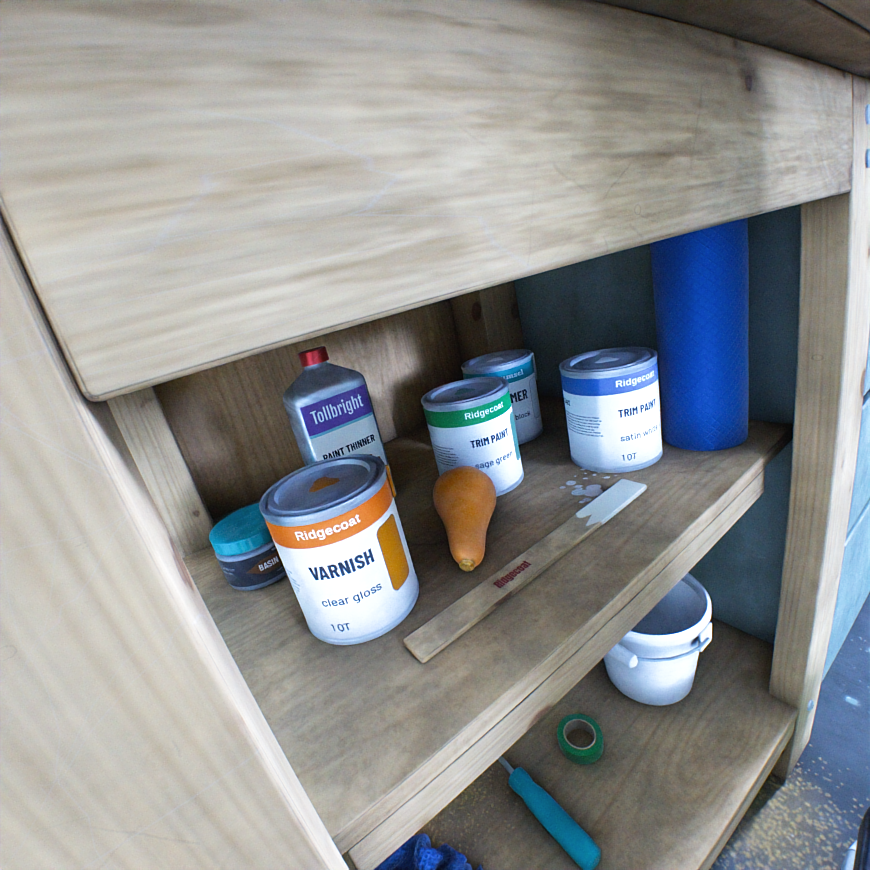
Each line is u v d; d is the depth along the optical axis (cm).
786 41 21.1
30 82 7.2
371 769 24.2
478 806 50.5
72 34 7.3
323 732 27.2
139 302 8.7
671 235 18.5
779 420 49.7
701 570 66.1
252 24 8.9
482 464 48.9
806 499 42.6
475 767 26.4
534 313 76.1
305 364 49.3
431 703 27.4
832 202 33.0
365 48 10.2
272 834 12.2
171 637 10.0
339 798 23.0
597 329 66.6
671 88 16.9
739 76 19.8
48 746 8.9
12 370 7.7
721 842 42.7
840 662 68.3
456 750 25.1
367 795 22.9
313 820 14.9
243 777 11.5
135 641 9.5
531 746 55.8
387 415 77.8
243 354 10.0
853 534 49.8
